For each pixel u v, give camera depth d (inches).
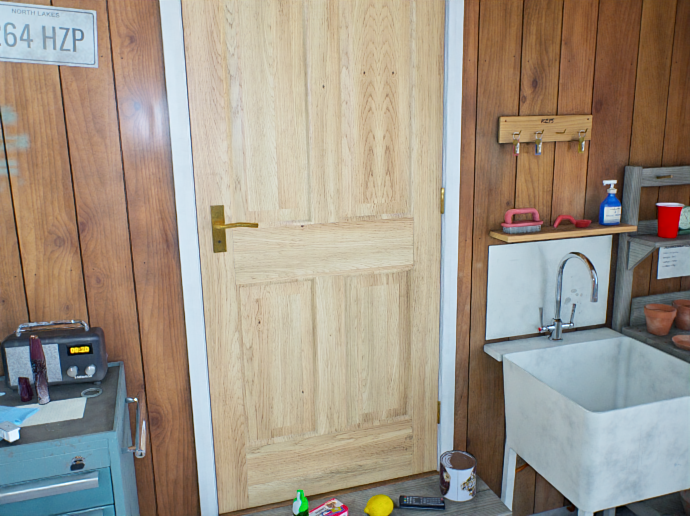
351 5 74.19
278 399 82.18
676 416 72.17
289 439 83.85
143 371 76.40
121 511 58.65
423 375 88.14
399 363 86.74
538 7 81.44
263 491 84.24
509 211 83.30
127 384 75.34
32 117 66.17
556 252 90.28
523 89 83.31
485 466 95.00
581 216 90.59
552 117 84.86
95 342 66.48
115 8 66.37
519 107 83.73
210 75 70.81
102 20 66.22
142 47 67.98
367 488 88.67
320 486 86.83
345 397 85.27
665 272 97.59
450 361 88.29
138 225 71.83
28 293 69.76
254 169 74.77
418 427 89.75
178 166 71.25
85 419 60.06
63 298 71.01
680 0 87.96
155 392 76.65
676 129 92.54
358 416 86.59
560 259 90.76
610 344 91.22
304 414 83.84
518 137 83.90
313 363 82.95
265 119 73.91
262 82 72.89
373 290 83.06
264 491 84.29
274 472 84.14
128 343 74.33
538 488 99.21
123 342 74.12
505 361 84.42
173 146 70.61
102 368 67.51
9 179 66.98
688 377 81.46
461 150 82.42
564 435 73.54
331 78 75.15
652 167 91.36
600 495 71.83
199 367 77.13
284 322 80.13
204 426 79.00
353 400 85.86
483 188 84.68
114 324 73.35
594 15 84.23
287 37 72.68
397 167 80.38
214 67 70.76
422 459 91.17
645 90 89.35
